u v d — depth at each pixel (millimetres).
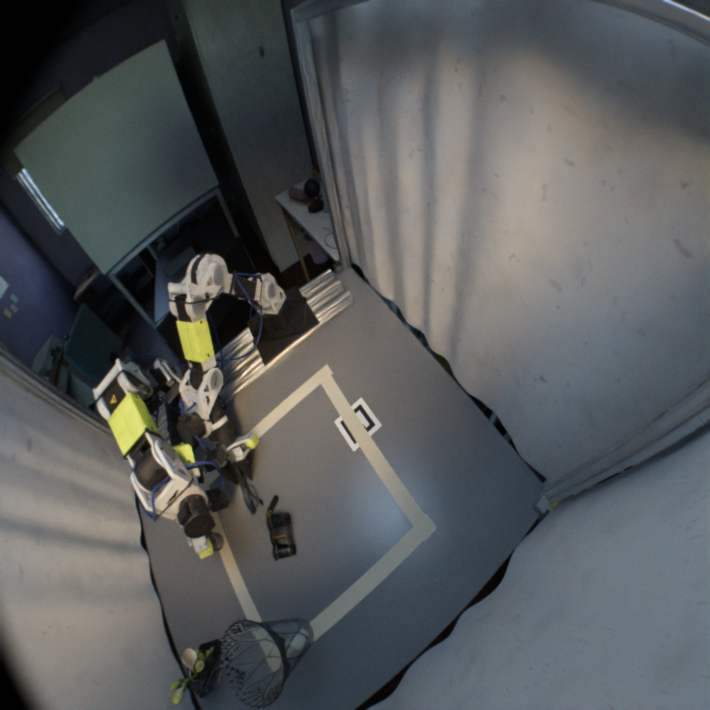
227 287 488
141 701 227
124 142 827
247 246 2460
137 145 905
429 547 546
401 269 664
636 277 229
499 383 591
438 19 211
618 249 235
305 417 669
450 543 550
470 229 408
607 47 129
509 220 331
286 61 1130
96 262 1054
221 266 447
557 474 560
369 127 443
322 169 614
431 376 726
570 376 388
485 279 434
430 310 655
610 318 282
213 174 1438
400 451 638
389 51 289
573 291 319
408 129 376
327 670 422
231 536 527
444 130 324
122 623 295
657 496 218
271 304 650
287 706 376
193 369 453
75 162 631
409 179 452
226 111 1097
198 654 332
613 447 351
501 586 491
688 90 101
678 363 231
